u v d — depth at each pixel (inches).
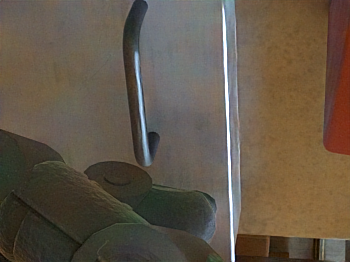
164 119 18.81
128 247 5.59
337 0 17.19
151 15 17.41
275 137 21.59
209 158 19.23
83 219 5.83
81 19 17.71
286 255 63.04
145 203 7.65
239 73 20.70
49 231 5.83
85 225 5.81
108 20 17.63
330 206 22.56
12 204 5.95
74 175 6.14
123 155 19.55
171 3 17.19
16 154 6.03
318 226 23.00
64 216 5.86
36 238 5.85
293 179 22.25
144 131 17.58
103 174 7.82
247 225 23.36
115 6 17.42
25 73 18.69
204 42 17.58
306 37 19.88
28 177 5.99
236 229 21.96
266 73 20.59
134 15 16.71
